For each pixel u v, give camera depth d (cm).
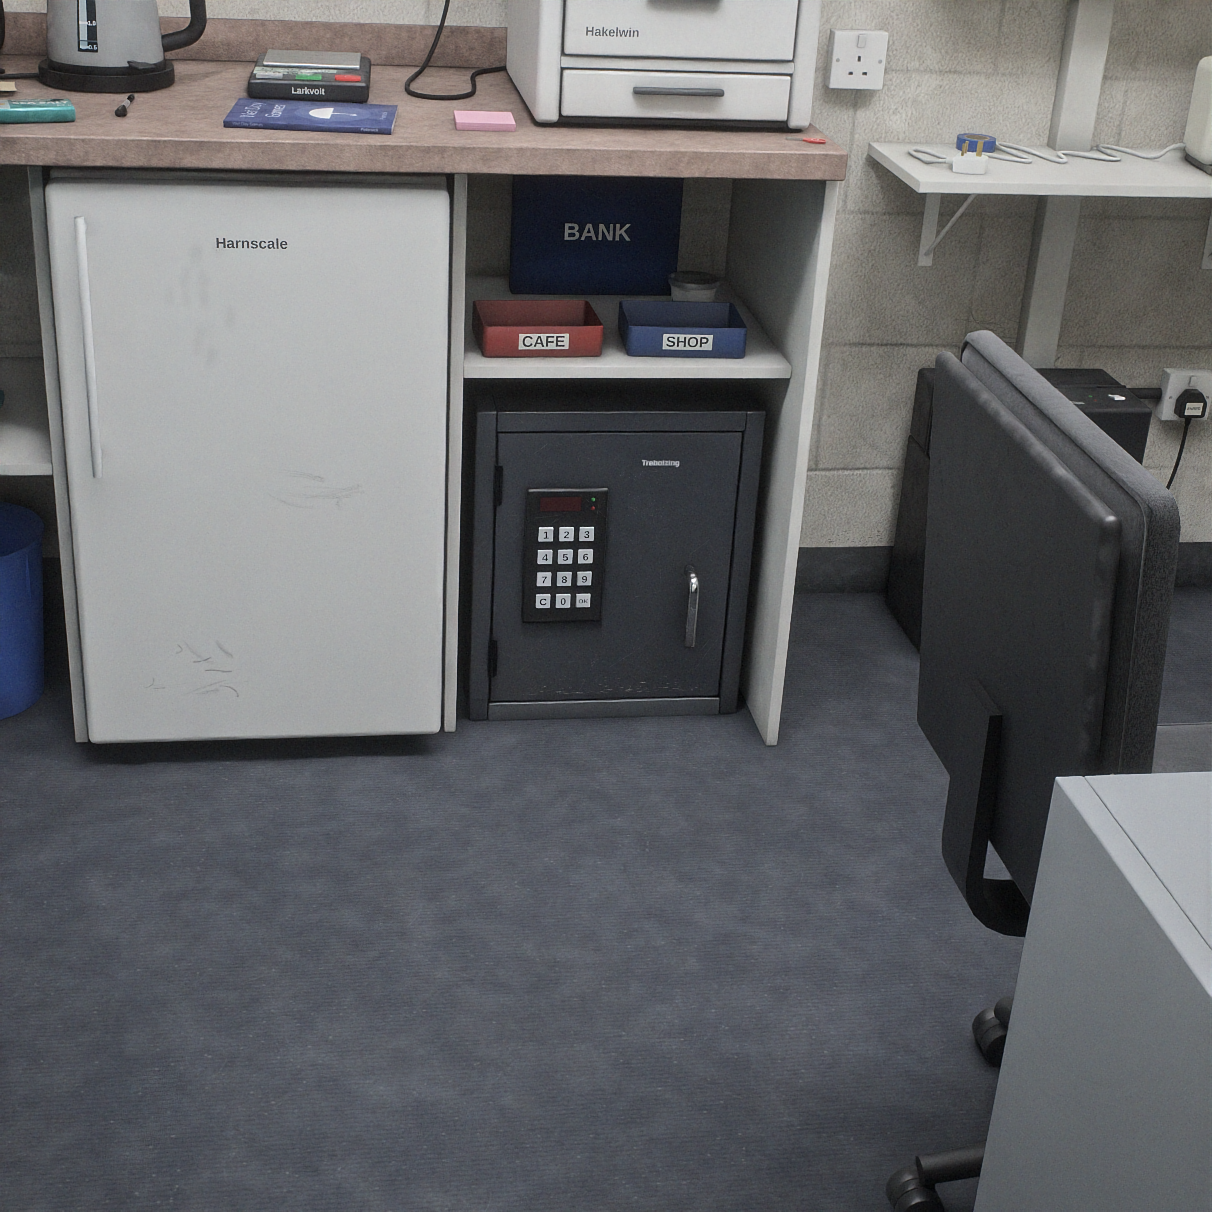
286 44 269.9
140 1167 189.9
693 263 295.7
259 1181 189.0
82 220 221.3
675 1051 211.0
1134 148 297.6
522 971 223.0
